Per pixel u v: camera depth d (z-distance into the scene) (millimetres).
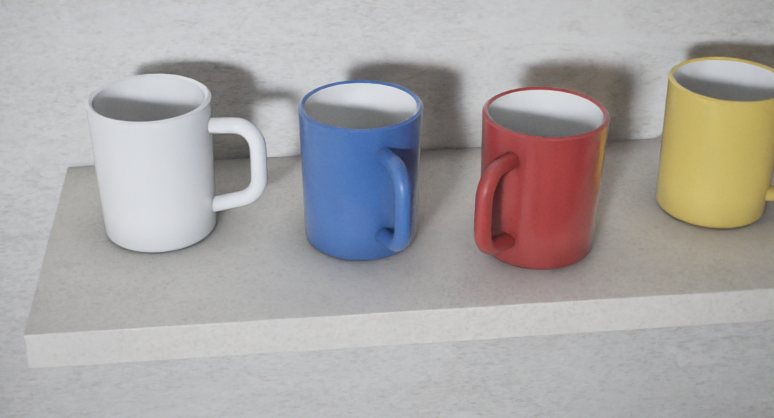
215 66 851
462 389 1023
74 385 974
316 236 761
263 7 833
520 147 706
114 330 691
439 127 896
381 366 1001
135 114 790
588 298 721
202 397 995
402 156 727
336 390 1008
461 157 889
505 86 885
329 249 757
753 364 1047
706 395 1058
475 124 898
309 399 1009
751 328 1027
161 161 730
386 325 711
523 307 716
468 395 1027
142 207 745
